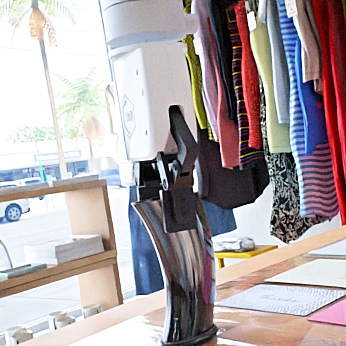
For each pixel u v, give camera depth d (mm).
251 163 2269
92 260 2742
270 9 2112
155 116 466
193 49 2412
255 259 873
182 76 478
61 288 5427
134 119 492
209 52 2417
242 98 2276
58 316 2830
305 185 2082
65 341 593
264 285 689
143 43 477
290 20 2128
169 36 508
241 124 2249
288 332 507
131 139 506
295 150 2087
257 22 2160
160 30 479
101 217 2860
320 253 811
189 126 478
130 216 3175
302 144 2105
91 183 2780
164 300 698
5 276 2476
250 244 2455
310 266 754
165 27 481
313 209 2102
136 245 3187
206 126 2434
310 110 2067
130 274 5458
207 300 522
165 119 468
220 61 2291
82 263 2702
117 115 540
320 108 2111
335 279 665
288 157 2316
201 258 519
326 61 1980
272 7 2130
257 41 2150
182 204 487
